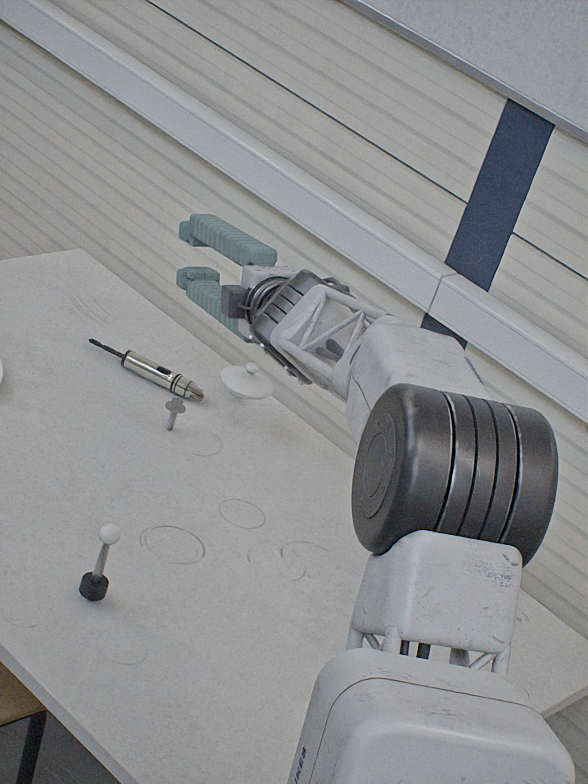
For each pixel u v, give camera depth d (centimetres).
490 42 210.8
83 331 242.7
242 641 191.9
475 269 220.0
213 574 201.3
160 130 254.8
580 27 201.8
